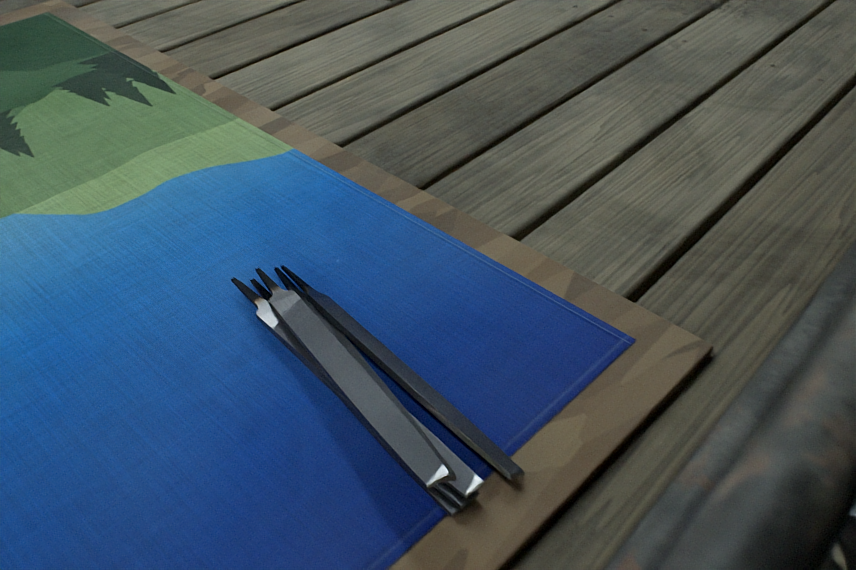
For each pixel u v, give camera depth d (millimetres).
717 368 659
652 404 613
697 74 1096
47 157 905
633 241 797
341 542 520
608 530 541
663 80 1082
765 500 255
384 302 705
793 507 254
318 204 826
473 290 718
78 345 665
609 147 941
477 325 682
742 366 661
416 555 514
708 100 1036
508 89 1062
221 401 616
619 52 1155
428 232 787
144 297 712
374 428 539
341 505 542
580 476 561
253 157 901
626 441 595
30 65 1101
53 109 997
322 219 805
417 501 544
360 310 697
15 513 537
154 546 518
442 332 675
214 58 1145
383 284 725
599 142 951
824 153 930
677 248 795
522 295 712
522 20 1250
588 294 715
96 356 654
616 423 598
